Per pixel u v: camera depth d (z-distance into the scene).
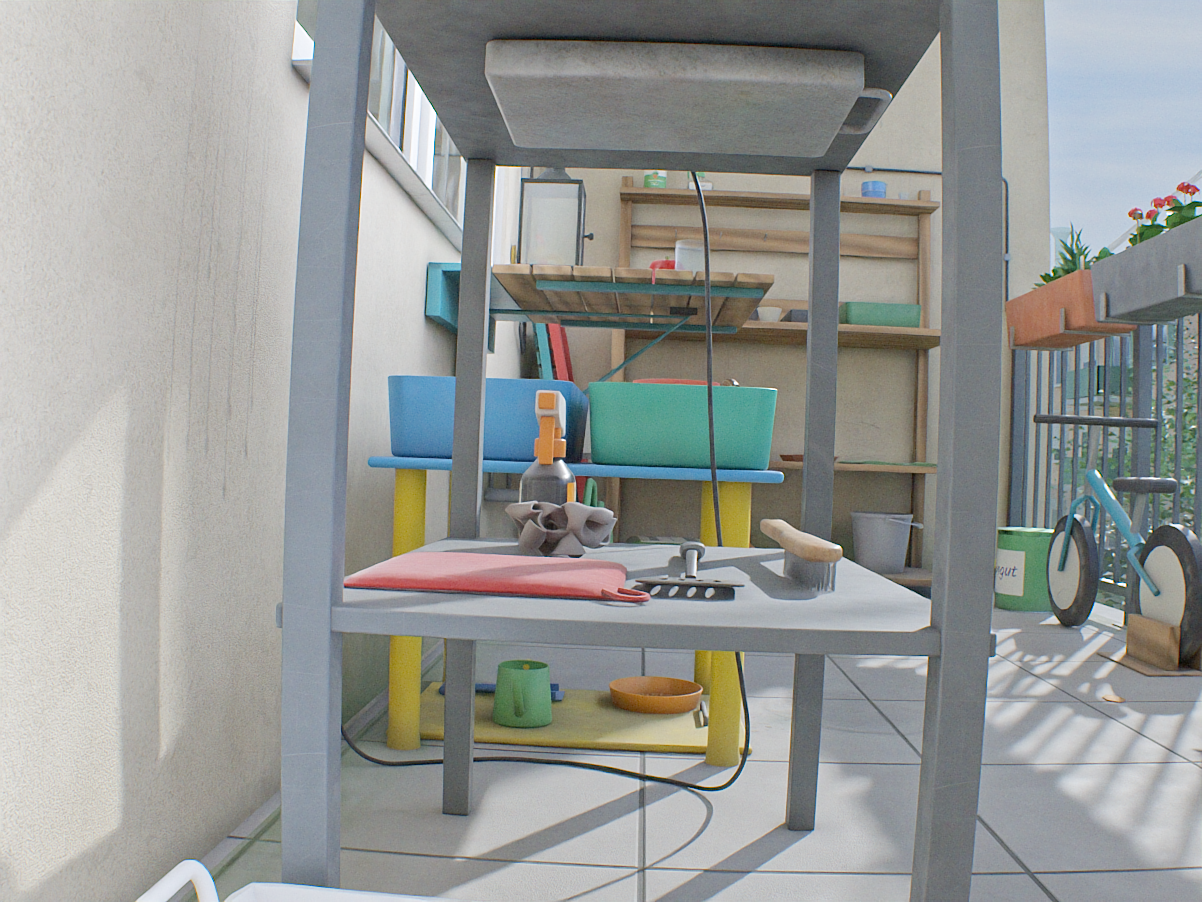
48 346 0.682
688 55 0.786
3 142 0.611
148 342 0.835
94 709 0.757
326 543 0.604
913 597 0.754
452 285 2.021
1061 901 0.920
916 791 1.271
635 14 0.747
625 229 3.679
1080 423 2.559
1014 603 2.974
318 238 0.607
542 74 0.791
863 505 3.701
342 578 0.629
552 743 1.437
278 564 1.178
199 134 0.907
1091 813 1.173
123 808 0.801
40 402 0.676
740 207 3.730
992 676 2.010
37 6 0.631
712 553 1.075
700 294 1.965
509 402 1.382
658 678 1.750
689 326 2.522
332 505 0.605
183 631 0.922
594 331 3.743
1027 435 3.557
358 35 0.608
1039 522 3.677
